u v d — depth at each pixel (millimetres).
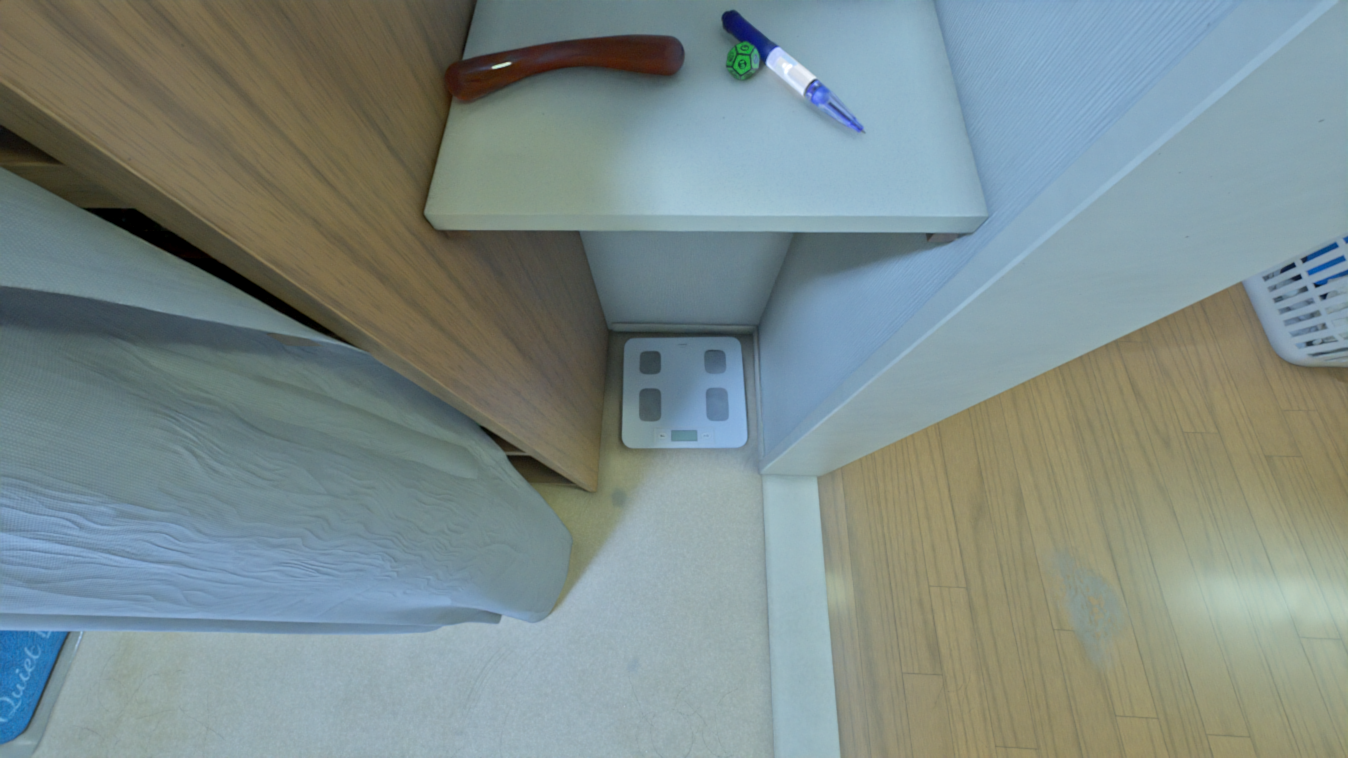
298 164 220
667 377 1150
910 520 1037
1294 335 1118
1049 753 883
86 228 161
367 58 267
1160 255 258
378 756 927
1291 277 1125
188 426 236
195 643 1012
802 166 323
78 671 1003
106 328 224
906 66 351
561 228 332
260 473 268
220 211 183
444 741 931
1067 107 246
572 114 349
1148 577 978
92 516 206
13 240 131
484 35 384
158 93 161
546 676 962
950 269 349
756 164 325
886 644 956
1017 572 992
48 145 144
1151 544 999
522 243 536
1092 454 1069
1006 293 301
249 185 195
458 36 374
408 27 306
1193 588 967
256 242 199
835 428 650
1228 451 1059
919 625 965
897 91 343
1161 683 913
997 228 298
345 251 252
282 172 211
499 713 943
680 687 945
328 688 971
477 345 421
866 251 506
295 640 1006
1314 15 144
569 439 794
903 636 960
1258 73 161
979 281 301
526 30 384
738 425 1101
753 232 831
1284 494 1022
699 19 379
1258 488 1029
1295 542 989
